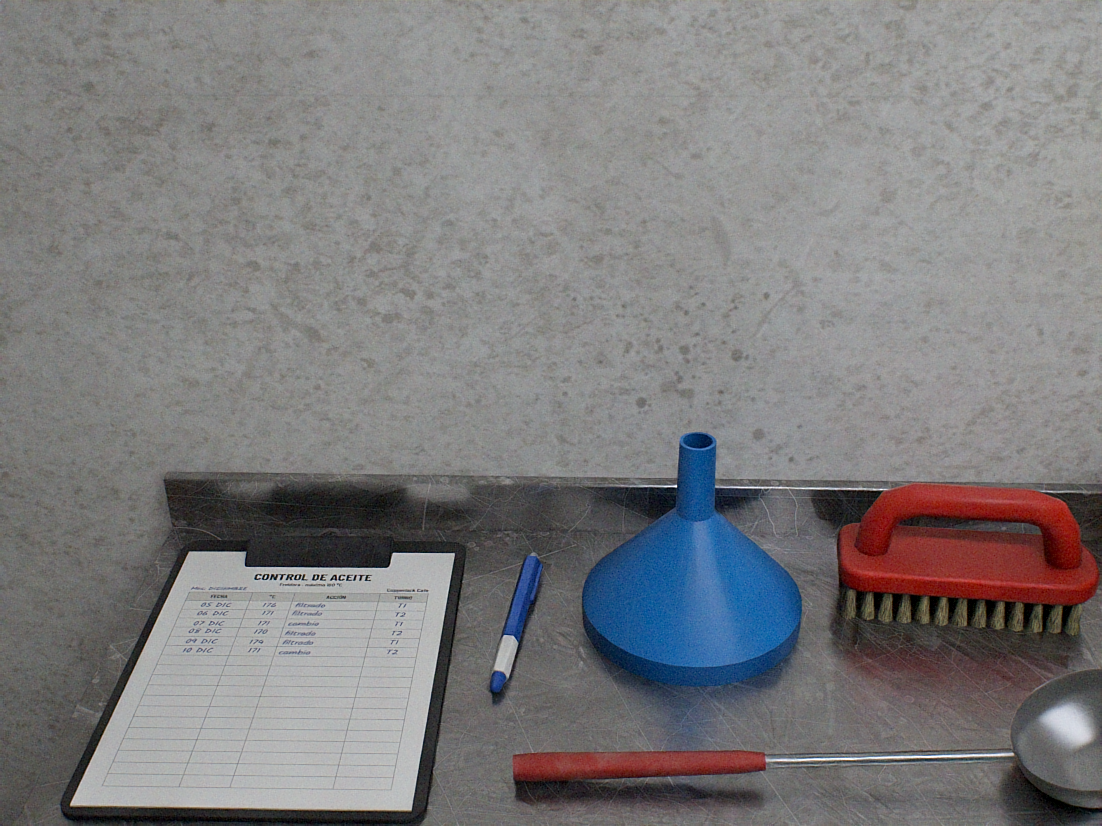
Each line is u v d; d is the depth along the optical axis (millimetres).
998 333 869
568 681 809
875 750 753
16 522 988
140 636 849
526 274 868
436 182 841
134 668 820
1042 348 873
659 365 895
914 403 898
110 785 733
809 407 904
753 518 934
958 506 826
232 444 944
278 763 746
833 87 798
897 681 804
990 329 868
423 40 798
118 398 931
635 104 810
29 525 989
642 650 805
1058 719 750
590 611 840
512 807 721
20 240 877
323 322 893
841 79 795
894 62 789
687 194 835
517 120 818
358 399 921
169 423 939
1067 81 788
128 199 858
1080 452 909
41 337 911
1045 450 910
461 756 755
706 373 896
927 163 817
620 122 815
